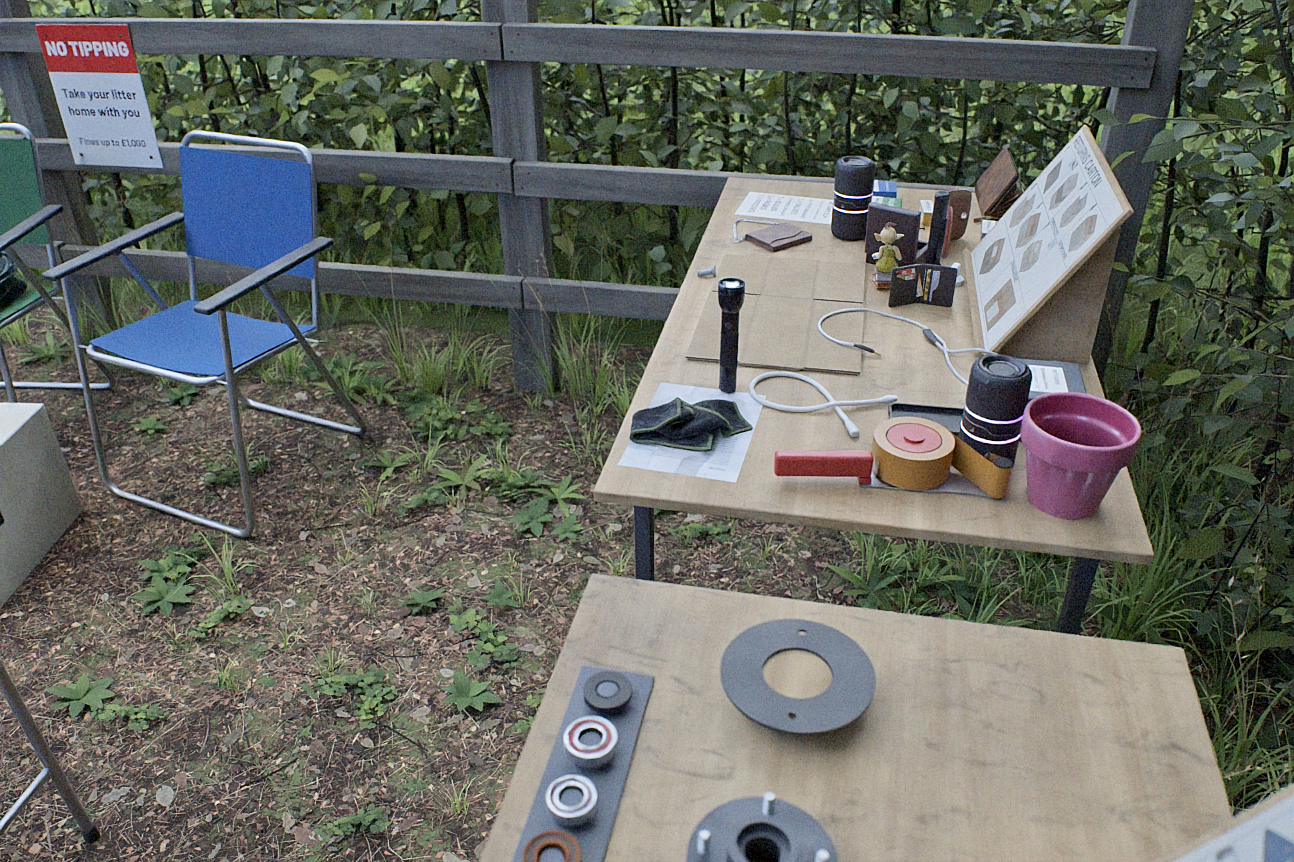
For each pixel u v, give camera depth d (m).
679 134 2.995
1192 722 1.029
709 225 2.191
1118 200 1.524
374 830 1.791
